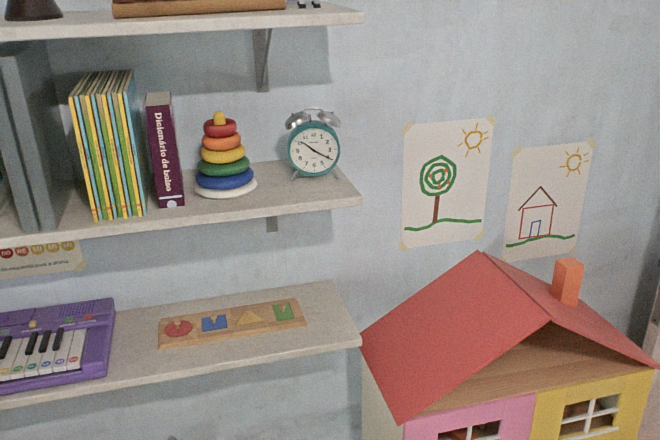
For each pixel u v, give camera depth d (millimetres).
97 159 864
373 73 1143
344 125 1172
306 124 1019
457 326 1150
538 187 1356
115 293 1194
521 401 1130
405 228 1309
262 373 1374
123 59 1016
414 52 1146
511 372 1191
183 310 1207
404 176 1254
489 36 1173
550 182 1359
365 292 1354
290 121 1004
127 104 847
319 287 1280
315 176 1072
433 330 1178
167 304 1229
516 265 1438
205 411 1377
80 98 831
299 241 1254
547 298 1192
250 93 1097
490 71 1205
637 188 1436
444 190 1294
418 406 1058
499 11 1157
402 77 1161
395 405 1089
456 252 1374
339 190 1006
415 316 1237
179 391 1335
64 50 987
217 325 1131
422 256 1354
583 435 1218
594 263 1502
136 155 881
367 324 1394
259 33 1050
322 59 1106
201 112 1088
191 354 1072
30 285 1141
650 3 1235
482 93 1221
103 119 851
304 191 1005
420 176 1264
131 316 1190
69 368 993
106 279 1177
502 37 1181
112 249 1154
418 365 1131
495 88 1224
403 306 1282
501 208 1355
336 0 1068
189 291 1236
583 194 1399
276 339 1109
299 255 1268
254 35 1051
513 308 1105
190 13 856
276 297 1246
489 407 1114
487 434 1290
